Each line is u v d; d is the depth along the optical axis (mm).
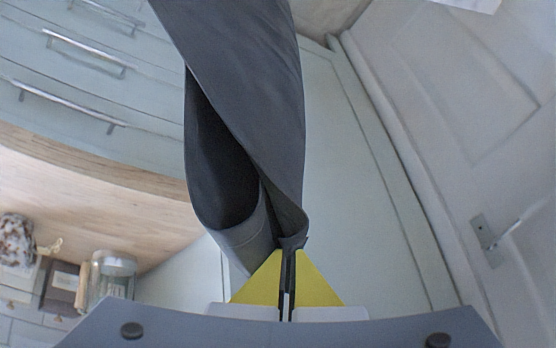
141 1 861
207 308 81
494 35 788
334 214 628
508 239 509
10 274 548
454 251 607
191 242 556
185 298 485
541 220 461
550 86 579
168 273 582
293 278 101
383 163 848
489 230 561
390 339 50
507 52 730
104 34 744
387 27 1225
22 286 539
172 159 576
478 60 814
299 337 58
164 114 645
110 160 464
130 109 613
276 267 109
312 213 607
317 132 842
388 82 1113
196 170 144
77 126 532
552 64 592
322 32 1447
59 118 525
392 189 768
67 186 441
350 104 1044
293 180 162
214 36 219
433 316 54
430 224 721
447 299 508
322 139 827
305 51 1201
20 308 578
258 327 63
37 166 414
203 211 127
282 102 200
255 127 174
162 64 763
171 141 609
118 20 811
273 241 131
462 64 862
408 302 485
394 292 499
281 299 94
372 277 518
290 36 260
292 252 121
